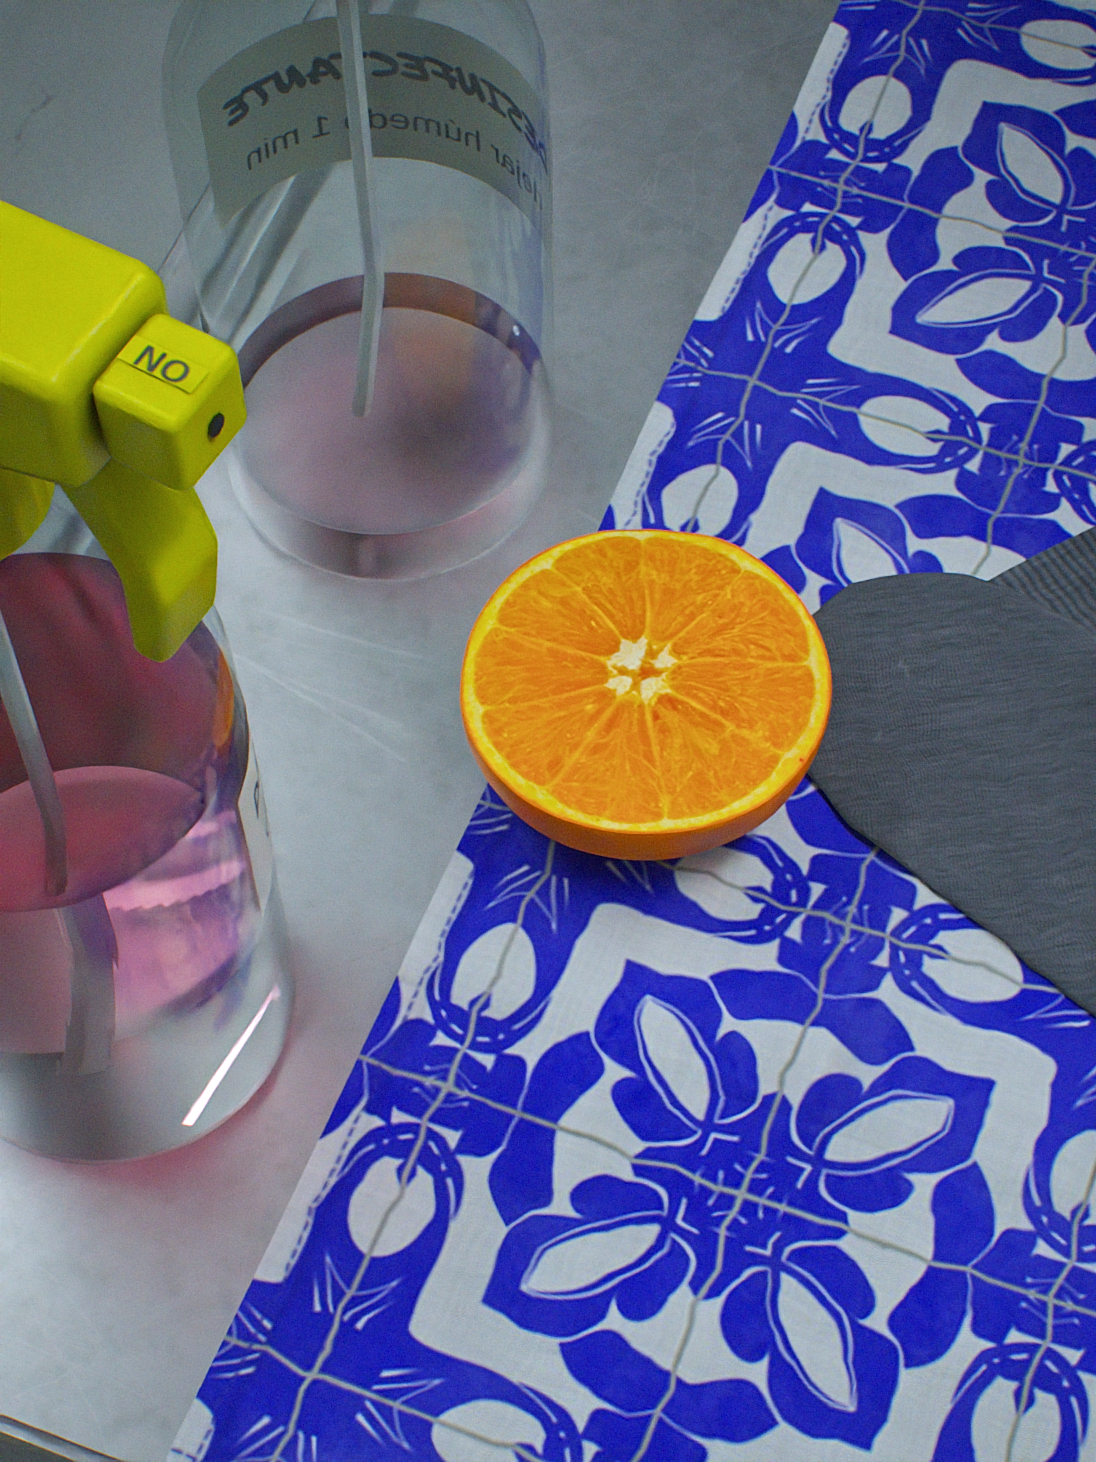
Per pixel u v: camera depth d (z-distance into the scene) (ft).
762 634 1.838
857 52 2.233
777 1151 1.771
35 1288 1.741
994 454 2.036
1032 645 1.936
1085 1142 1.773
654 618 1.847
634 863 1.875
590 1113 1.787
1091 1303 1.720
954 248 2.132
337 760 1.925
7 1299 1.738
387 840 1.893
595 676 1.826
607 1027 1.815
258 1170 1.777
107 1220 1.762
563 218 2.160
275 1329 1.722
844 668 1.938
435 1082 1.801
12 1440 1.622
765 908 1.857
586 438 2.056
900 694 1.927
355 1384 1.704
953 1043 1.806
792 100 2.216
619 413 2.067
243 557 2.009
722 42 2.248
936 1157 1.768
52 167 5.844
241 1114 1.796
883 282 2.117
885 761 1.900
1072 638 1.937
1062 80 2.216
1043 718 1.902
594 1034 1.813
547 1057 1.807
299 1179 1.774
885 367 2.077
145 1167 1.779
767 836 1.884
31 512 1.328
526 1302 1.728
